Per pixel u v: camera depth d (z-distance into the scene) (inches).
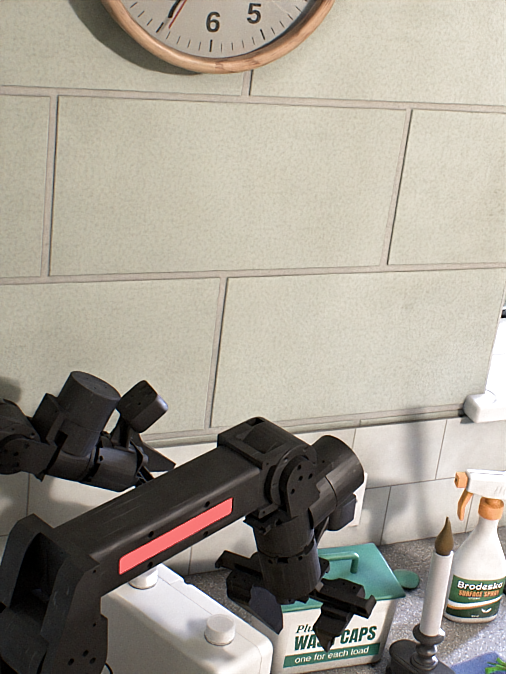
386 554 71.94
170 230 58.65
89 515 38.66
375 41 59.66
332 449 46.65
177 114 56.49
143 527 38.53
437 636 60.20
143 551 38.81
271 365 64.36
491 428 73.01
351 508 49.41
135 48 54.37
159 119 56.19
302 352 64.94
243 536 67.65
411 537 73.54
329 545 70.80
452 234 66.38
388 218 64.21
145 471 56.17
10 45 51.86
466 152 64.69
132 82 54.92
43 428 53.09
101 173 55.94
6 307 56.39
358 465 46.82
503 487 64.71
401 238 64.95
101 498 62.46
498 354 77.54
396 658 61.36
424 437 70.86
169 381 61.91
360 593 47.67
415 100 62.01
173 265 59.46
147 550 38.94
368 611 46.64
